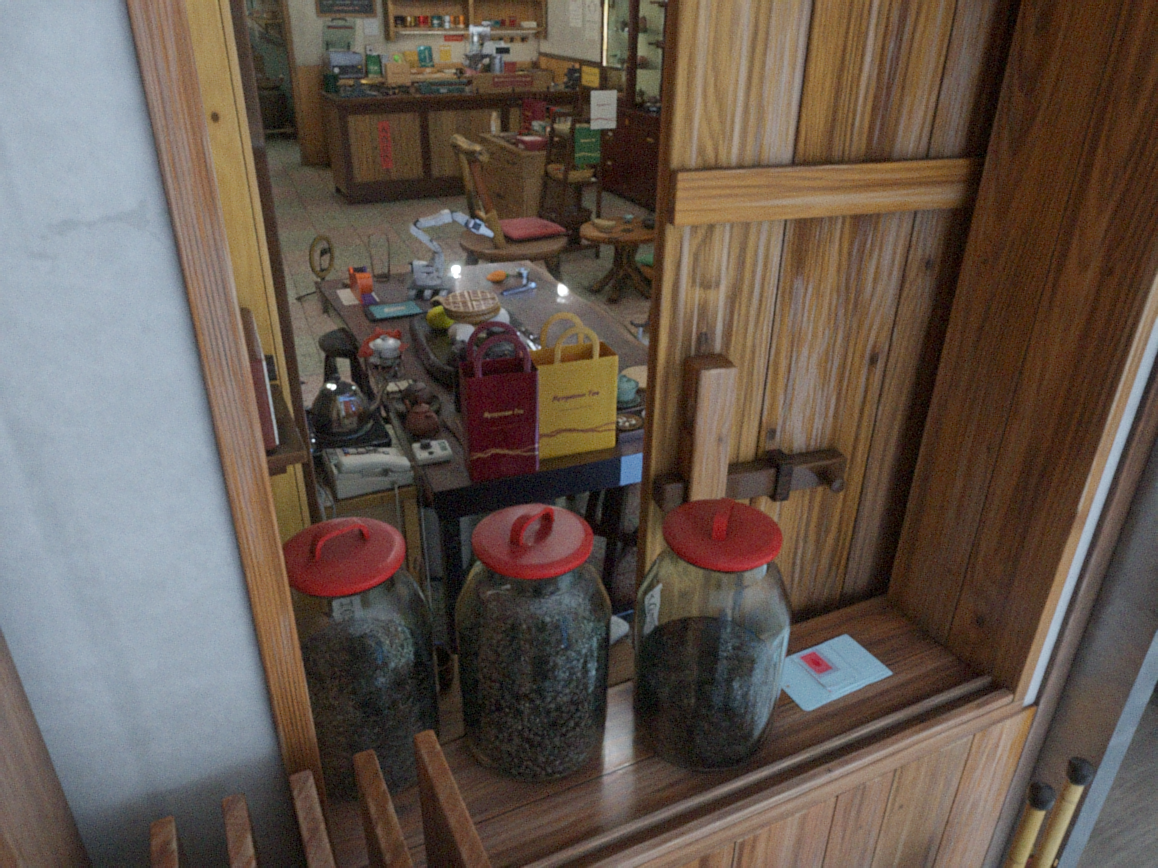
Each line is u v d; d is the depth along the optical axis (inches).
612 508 105.59
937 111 47.05
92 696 25.79
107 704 26.12
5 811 20.70
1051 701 54.02
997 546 50.81
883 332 52.70
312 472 56.01
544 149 248.06
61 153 19.65
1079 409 44.39
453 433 87.67
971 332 49.56
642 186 302.88
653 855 42.21
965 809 55.53
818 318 50.76
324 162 373.03
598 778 46.58
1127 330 41.34
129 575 24.67
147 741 27.28
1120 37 39.06
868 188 46.80
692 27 40.92
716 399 48.39
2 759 21.30
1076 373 44.15
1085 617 51.09
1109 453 44.44
